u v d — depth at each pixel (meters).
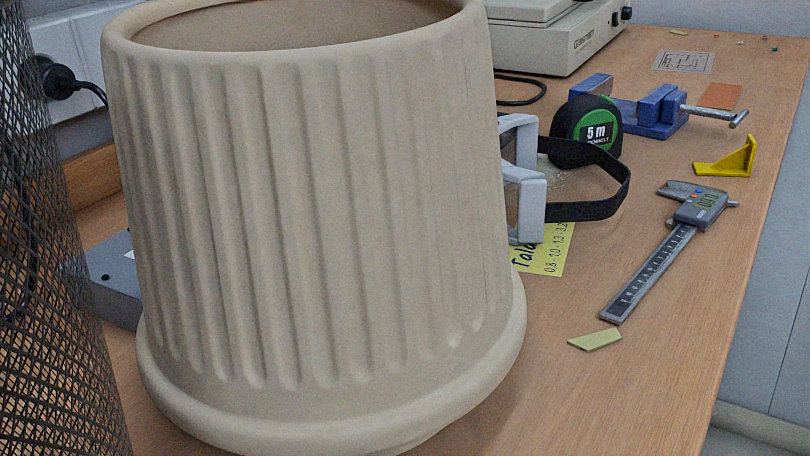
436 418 0.337
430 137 0.296
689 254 0.549
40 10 0.608
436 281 0.320
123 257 0.516
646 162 0.704
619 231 0.585
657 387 0.420
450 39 0.291
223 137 0.274
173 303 0.324
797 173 1.208
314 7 0.424
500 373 0.364
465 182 0.320
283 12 0.423
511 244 0.570
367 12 0.421
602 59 1.028
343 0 0.421
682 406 0.405
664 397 0.412
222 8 0.404
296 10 0.424
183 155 0.282
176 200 0.297
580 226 0.596
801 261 1.273
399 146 0.288
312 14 0.427
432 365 0.335
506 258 0.390
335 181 0.282
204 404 0.341
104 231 0.629
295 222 0.285
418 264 0.313
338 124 0.273
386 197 0.291
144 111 0.283
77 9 0.626
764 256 1.305
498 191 0.354
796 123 1.172
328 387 0.320
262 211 0.285
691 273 0.525
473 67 0.309
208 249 0.300
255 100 0.266
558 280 0.525
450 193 0.310
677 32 1.134
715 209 0.585
